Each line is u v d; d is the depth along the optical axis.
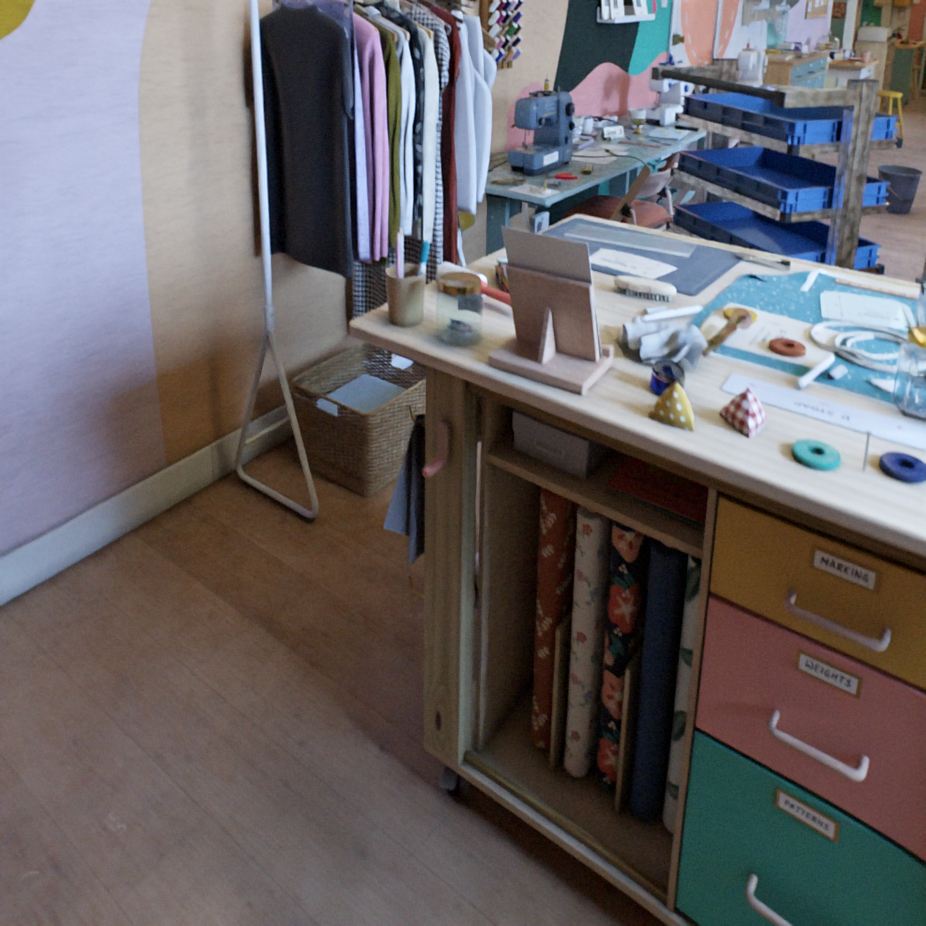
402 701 1.846
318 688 1.875
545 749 1.612
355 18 2.334
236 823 1.566
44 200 2.051
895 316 1.493
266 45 2.422
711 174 2.732
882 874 1.092
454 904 1.434
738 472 1.021
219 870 1.482
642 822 1.469
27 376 2.081
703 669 1.205
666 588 1.341
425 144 2.551
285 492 2.578
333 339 3.013
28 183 2.011
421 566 2.265
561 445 1.390
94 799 1.605
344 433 2.559
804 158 2.841
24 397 2.082
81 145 2.109
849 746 1.086
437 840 1.543
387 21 2.434
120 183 2.214
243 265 2.606
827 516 0.962
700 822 1.257
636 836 1.444
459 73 2.671
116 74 2.159
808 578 1.080
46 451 2.153
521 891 1.456
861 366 1.300
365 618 2.082
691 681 1.223
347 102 2.243
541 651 1.549
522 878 1.478
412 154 2.588
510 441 1.484
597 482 1.371
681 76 2.739
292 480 2.639
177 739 1.739
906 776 1.046
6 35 1.917
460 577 1.477
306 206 2.425
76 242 2.137
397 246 1.389
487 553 1.504
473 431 1.433
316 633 2.032
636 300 1.549
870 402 1.189
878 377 1.264
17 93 1.958
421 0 2.708
